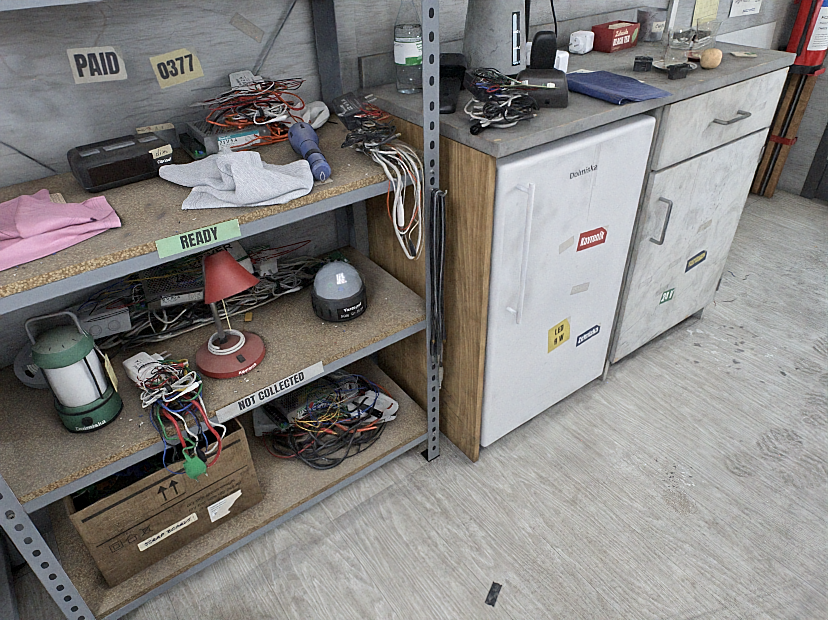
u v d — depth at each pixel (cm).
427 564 135.9
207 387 113.8
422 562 136.3
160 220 93.3
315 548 139.9
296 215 100.3
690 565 134.2
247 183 93.6
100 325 116.8
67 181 107.4
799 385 181.6
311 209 101.5
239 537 129.1
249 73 121.0
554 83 121.3
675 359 193.0
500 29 129.0
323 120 128.5
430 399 147.6
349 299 127.2
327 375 156.6
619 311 170.1
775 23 239.8
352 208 150.6
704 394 179.3
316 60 131.3
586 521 144.2
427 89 104.1
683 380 184.6
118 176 102.7
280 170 104.0
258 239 143.2
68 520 132.8
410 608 127.6
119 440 103.1
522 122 116.4
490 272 127.7
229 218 93.3
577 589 130.2
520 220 123.1
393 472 157.8
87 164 99.1
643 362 192.1
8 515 93.3
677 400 177.5
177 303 123.9
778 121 276.2
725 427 168.2
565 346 159.3
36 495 95.2
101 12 103.8
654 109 137.6
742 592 128.7
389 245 154.5
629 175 139.8
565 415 173.5
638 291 167.4
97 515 109.0
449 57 128.7
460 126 115.3
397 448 149.4
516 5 127.9
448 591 130.5
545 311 145.1
